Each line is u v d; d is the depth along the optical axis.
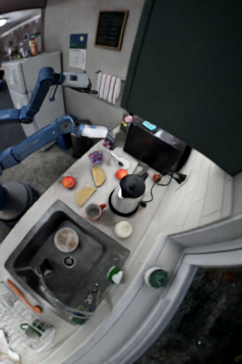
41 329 0.226
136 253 0.580
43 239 0.642
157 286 0.271
